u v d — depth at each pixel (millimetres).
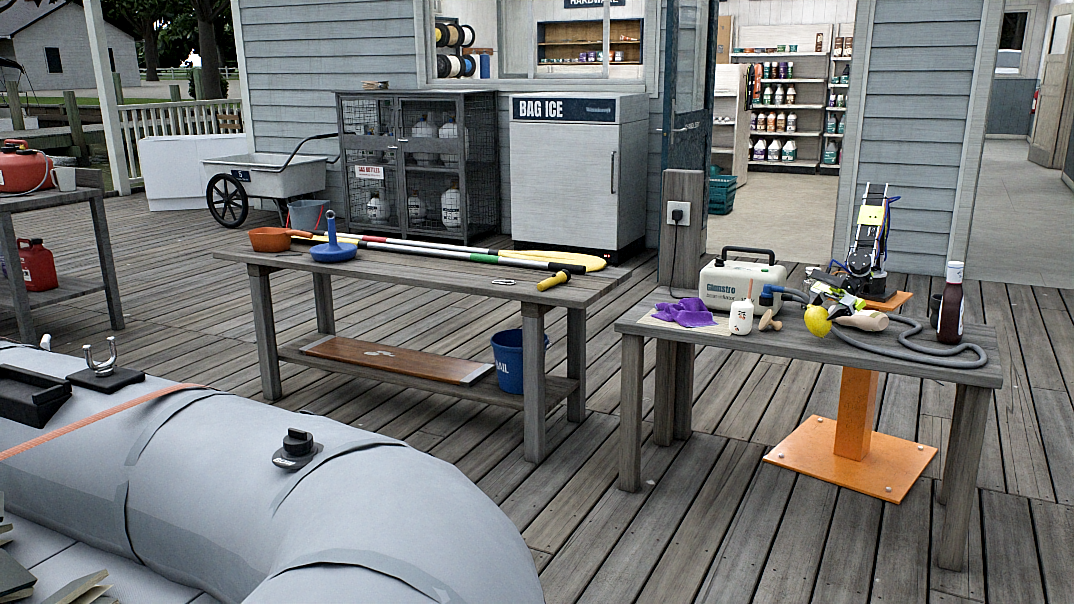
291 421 1635
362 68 7050
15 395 1815
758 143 10288
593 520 2555
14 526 1831
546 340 3037
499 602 1013
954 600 2161
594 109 5429
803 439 3055
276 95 7591
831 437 3069
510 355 2982
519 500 2678
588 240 5710
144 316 4680
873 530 2487
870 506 2620
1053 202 7990
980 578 2251
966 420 2158
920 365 2161
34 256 4193
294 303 4906
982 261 5724
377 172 6547
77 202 8603
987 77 4919
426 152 6277
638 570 2304
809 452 2954
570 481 2793
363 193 7426
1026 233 6610
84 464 1683
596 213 5625
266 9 7375
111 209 8176
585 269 2972
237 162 7041
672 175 2825
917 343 2328
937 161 5178
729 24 10392
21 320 3963
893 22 5093
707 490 2727
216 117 9748
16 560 1705
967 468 2190
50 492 1726
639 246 6067
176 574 1599
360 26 6948
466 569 1019
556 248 5886
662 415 3009
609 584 2243
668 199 2855
